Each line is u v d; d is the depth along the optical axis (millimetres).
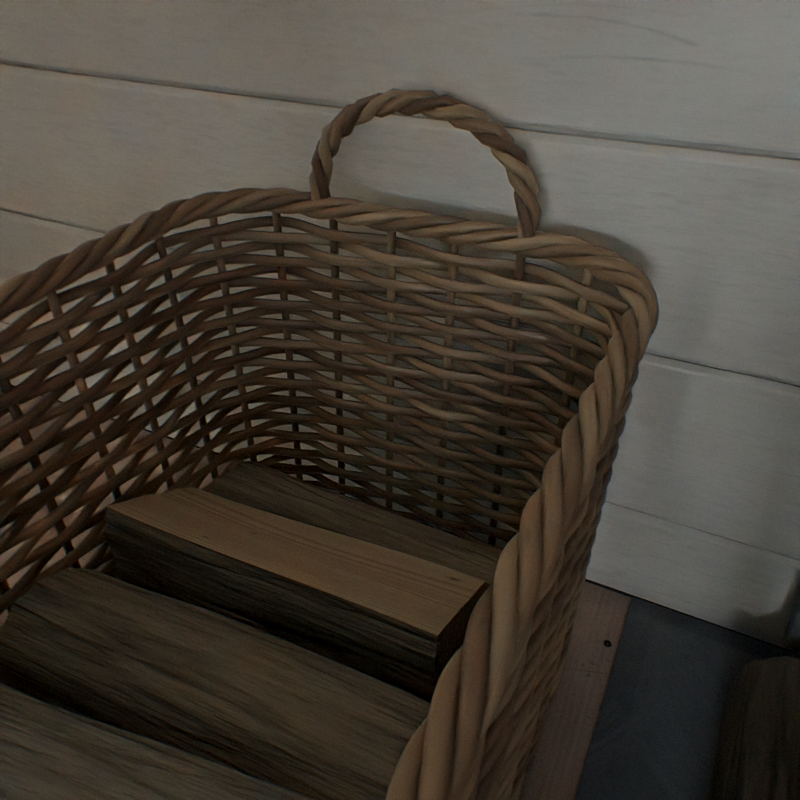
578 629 624
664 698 565
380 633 406
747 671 555
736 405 523
